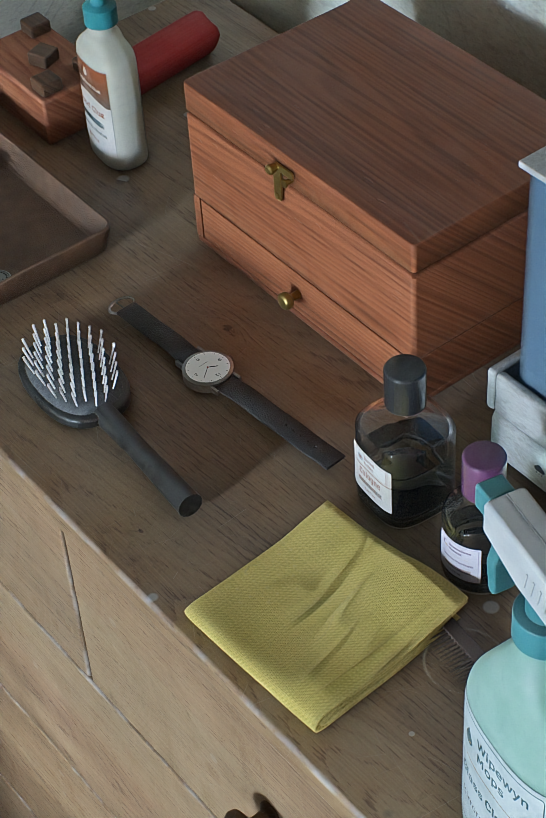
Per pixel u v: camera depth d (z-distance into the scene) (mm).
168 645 1217
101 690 1397
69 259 1433
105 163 1539
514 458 1243
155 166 1539
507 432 1236
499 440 1248
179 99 1607
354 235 1266
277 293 1399
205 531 1240
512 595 1186
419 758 1100
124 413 1327
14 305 1420
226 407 1326
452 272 1253
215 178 1392
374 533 1231
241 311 1401
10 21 1717
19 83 1559
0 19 1709
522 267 1304
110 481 1279
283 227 1342
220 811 1298
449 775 1090
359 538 1207
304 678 1129
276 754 1148
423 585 1164
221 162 1372
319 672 1132
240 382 1332
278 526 1240
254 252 1398
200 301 1412
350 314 1324
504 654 930
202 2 1718
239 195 1374
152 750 1365
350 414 1314
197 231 1461
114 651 1322
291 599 1181
